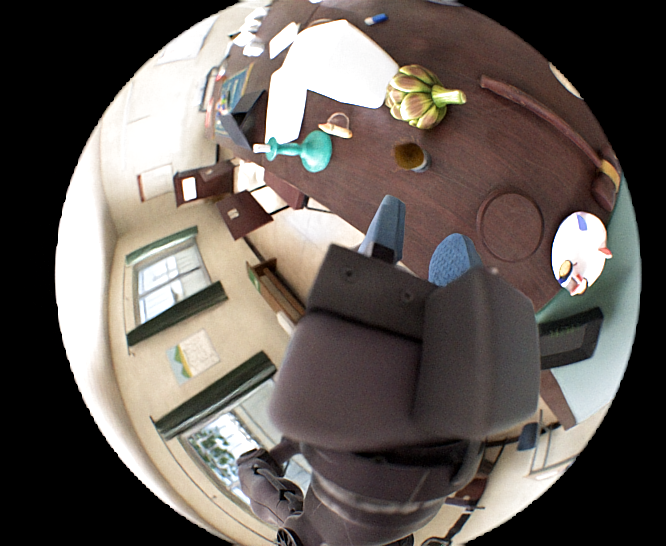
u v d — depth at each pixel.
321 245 1.609
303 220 1.635
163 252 1.932
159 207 2.161
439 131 0.184
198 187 2.003
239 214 0.814
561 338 0.121
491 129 0.132
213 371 1.302
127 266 1.336
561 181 0.089
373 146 0.260
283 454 0.190
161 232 2.101
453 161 0.195
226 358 1.464
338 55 0.094
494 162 0.156
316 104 0.276
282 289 2.120
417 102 0.127
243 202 0.866
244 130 0.489
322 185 0.371
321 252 1.649
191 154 2.106
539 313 0.173
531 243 0.148
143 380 0.735
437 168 0.215
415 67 0.095
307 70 0.113
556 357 0.129
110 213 0.985
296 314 2.176
